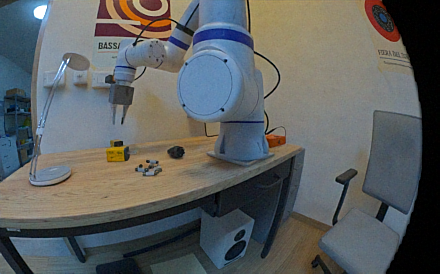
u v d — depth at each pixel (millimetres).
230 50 265
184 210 335
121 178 361
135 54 498
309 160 910
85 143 753
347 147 592
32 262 526
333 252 225
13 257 145
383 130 202
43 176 301
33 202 206
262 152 420
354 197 495
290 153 501
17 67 2508
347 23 323
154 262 801
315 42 669
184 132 1015
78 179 344
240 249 741
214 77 276
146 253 881
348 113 564
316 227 767
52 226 180
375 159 257
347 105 562
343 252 185
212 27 264
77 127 723
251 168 384
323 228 700
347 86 530
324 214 729
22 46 1826
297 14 702
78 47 652
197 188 301
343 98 584
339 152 658
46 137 646
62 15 553
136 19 764
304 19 667
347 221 300
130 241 922
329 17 449
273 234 660
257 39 1176
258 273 598
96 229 249
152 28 819
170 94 937
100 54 717
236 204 394
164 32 858
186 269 721
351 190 532
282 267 573
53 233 208
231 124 452
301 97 925
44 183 277
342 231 272
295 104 988
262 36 1113
